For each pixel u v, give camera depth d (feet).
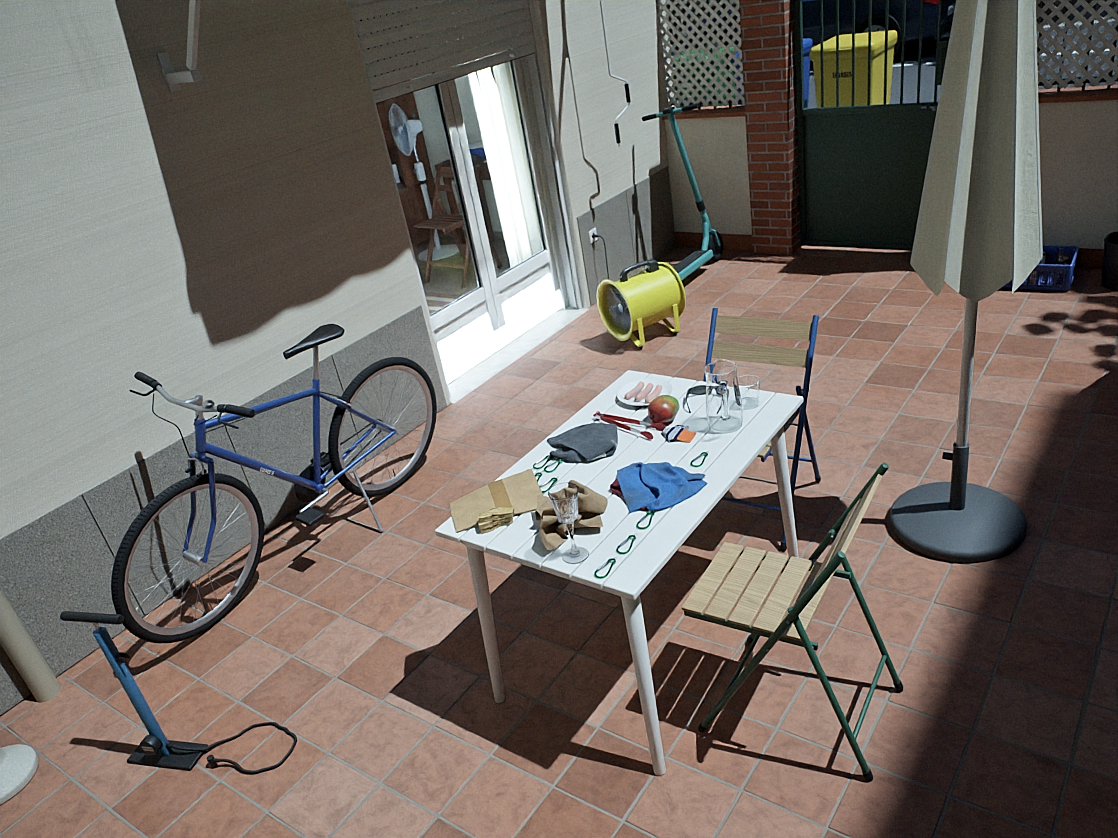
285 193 12.687
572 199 18.269
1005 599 9.725
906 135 17.984
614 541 7.826
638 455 9.042
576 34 17.455
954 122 8.574
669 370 16.048
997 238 8.695
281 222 12.714
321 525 13.317
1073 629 9.207
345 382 14.148
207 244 11.846
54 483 10.765
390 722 9.589
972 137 8.381
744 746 8.571
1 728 10.533
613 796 8.313
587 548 7.799
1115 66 15.439
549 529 8.077
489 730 9.260
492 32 15.749
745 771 8.323
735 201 20.580
